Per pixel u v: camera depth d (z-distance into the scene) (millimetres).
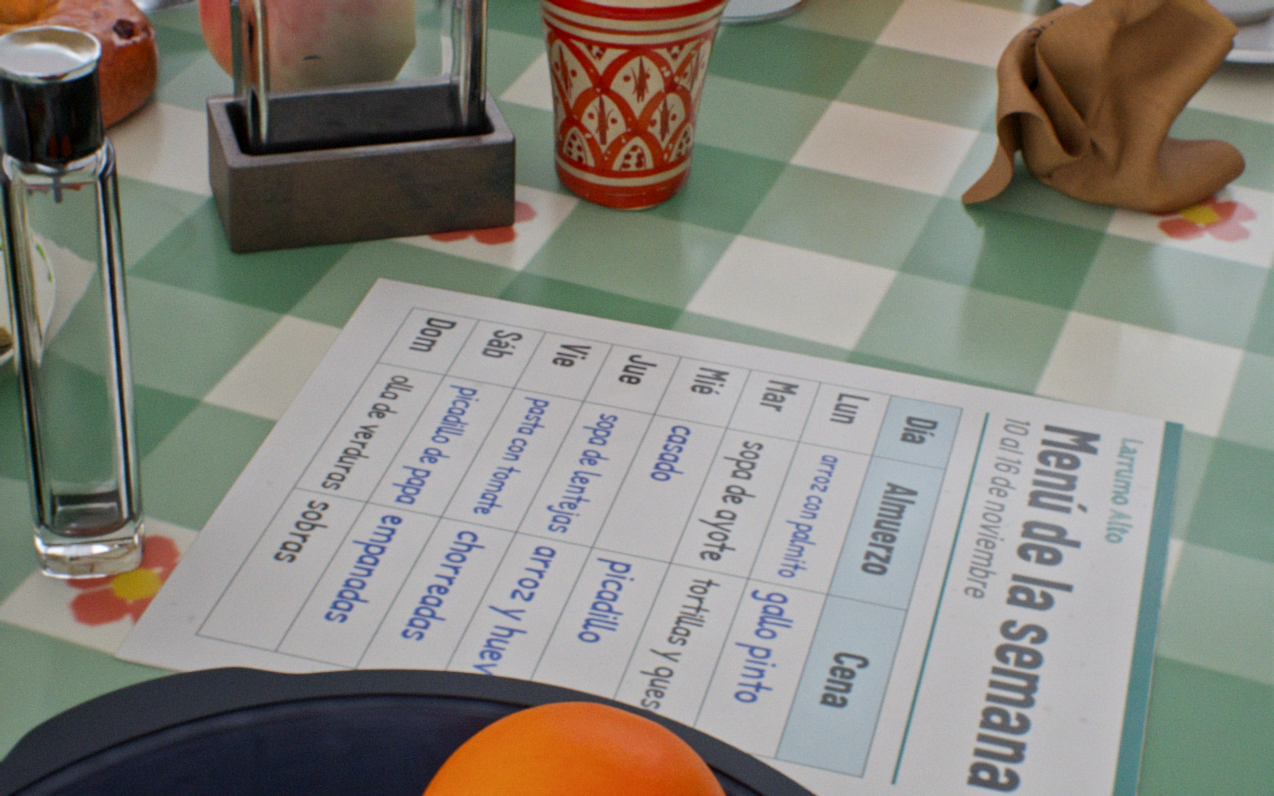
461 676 606
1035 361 818
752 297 844
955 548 725
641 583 703
